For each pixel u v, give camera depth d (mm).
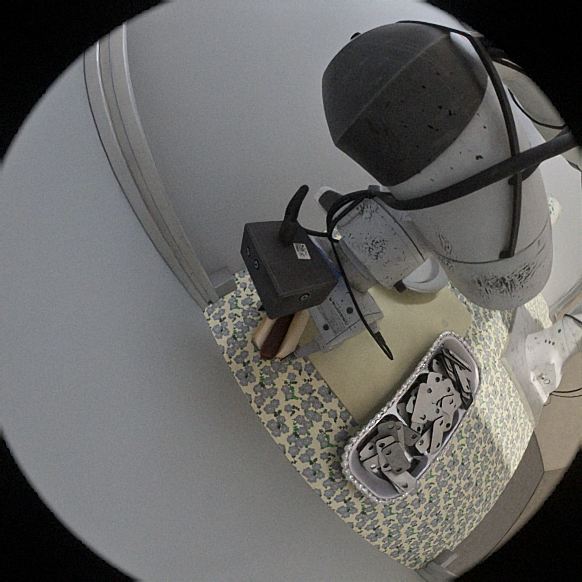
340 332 182
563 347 119
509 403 211
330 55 123
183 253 234
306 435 238
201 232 270
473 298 89
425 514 134
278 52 105
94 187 68
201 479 53
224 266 353
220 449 89
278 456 189
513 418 188
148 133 121
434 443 182
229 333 320
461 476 160
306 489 168
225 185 236
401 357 291
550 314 301
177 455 53
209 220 264
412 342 304
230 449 101
